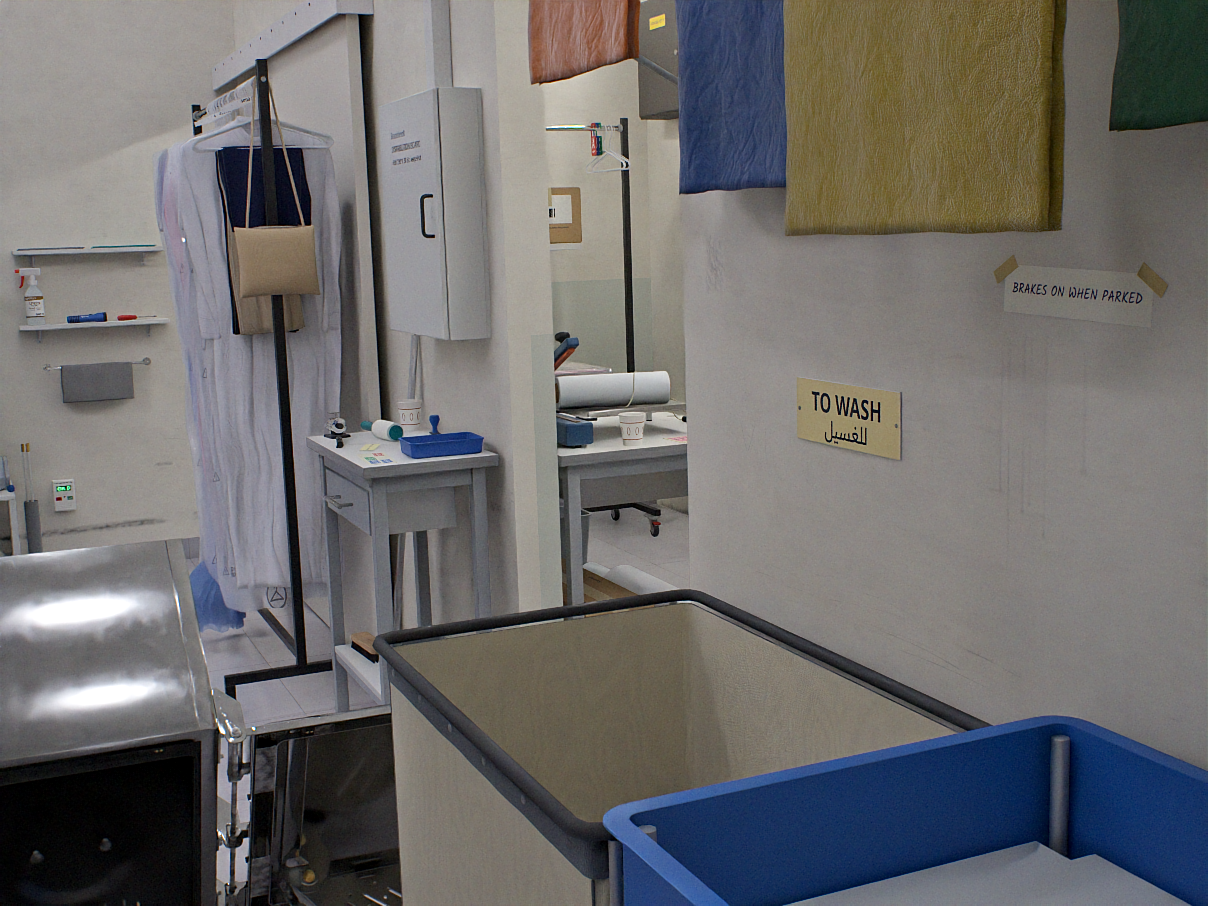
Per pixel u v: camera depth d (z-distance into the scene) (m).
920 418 2.005
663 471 4.051
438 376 4.058
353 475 3.681
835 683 2.157
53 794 3.046
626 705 2.567
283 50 5.130
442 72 3.690
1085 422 1.707
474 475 3.600
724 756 2.517
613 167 7.219
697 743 2.609
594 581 4.186
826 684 2.182
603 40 2.063
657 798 1.521
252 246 4.183
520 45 3.420
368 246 4.432
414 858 2.309
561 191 3.848
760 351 2.393
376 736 2.717
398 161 3.782
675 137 6.993
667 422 4.233
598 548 6.560
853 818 1.605
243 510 4.552
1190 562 1.578
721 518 2.576
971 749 1.664
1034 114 1.426
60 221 6.180
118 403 6.379
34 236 6.145
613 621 2.530
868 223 1.699
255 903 2.914
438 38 3.674
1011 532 1.849
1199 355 1.540
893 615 2.110
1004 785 1.692
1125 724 1.693
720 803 1.528
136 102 6.244
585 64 2.122
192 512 6.578
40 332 6.202
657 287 7.328
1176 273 1.558
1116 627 1.692
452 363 3.929
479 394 3.744
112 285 6.303
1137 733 1.677
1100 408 1.682
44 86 6.083
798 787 1.568
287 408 4.347
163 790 3.103
